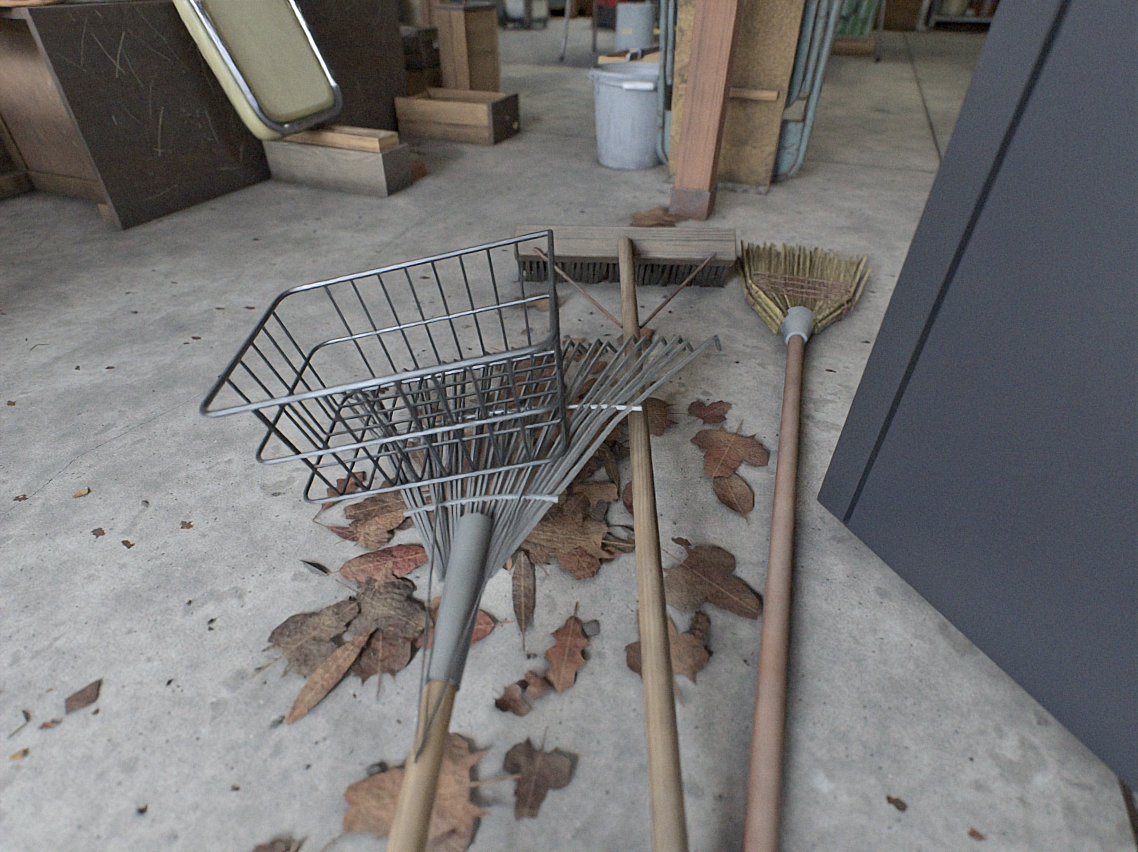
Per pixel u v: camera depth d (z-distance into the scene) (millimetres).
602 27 6170
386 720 524
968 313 501
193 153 1577
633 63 1967
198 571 650
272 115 1526
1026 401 476
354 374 962
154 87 1450
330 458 799
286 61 1585
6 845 448
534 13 5900
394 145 1675
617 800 475
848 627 600
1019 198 446
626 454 804
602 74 1785
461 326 1091
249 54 1485
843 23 4856
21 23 1376
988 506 526
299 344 1036
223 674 556
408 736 513
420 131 2229
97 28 1313
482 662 567
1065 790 482
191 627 595
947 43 5147
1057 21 405
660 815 419
